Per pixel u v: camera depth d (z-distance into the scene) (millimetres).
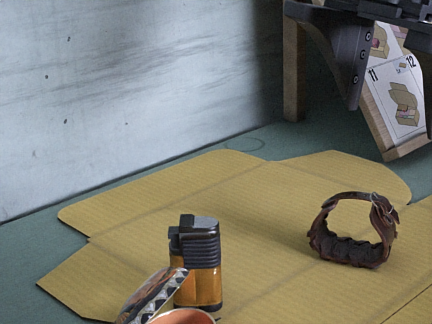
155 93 793
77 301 532
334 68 532
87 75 722
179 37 797
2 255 611
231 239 615
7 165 682
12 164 686
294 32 867
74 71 709
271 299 523
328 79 1017
